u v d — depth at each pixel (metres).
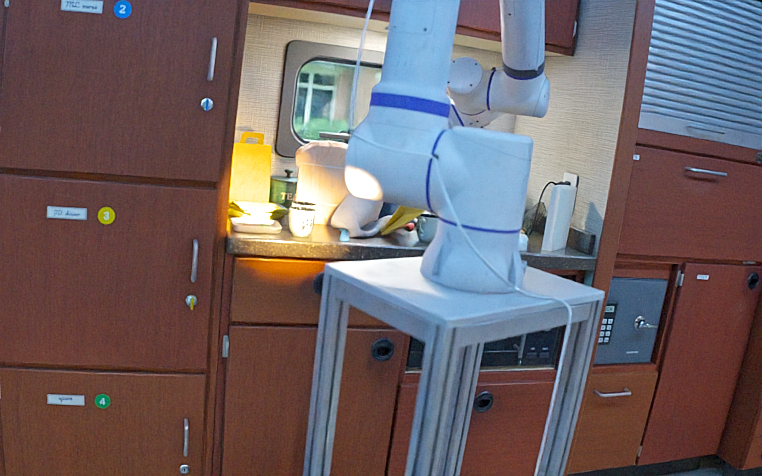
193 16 1.447
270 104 2.106
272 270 1.631
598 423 2.227
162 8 1.423
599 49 1.915
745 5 2.088
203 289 1.590
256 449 1.721
